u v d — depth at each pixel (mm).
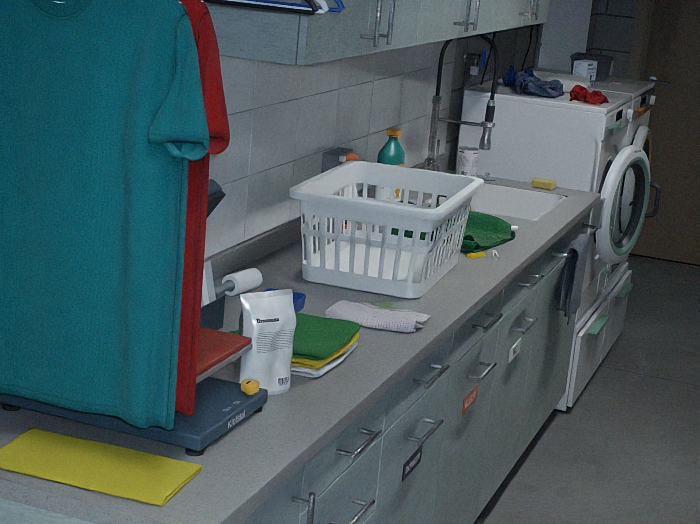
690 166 7699
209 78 1970
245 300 2496
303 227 3335
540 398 4613
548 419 5103
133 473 2132
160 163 1970
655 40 7622
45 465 2130
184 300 2087
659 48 7623
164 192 1983
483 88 5147
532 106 4968
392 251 3733
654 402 5402
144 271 1992
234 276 3171
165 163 1972
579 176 4959
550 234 4156
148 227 1980
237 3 2388
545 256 4246
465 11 3809
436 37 3587
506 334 3888
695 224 7758
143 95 1927
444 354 3240
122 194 1994
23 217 2062
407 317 3099
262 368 2516
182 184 1963
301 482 2415
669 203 7787
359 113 4109
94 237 2020
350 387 2639
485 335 3630
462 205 3535
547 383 4694
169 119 1922
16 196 2058
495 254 3808
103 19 1925
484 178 4951
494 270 3652
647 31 7577
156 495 2054
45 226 2043
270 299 2526
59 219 2029
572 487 4492
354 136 4103
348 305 3153
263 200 3523
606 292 5667
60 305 2063
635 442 4950
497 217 4051
